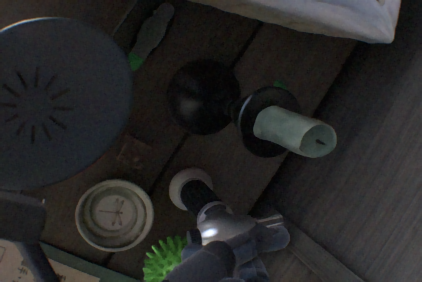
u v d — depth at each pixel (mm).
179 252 431
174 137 458
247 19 451
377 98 451
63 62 256
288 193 512
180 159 468
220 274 203
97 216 441
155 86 435
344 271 353
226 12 440
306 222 448
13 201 139
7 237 138
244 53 462
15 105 279
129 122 435
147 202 445
